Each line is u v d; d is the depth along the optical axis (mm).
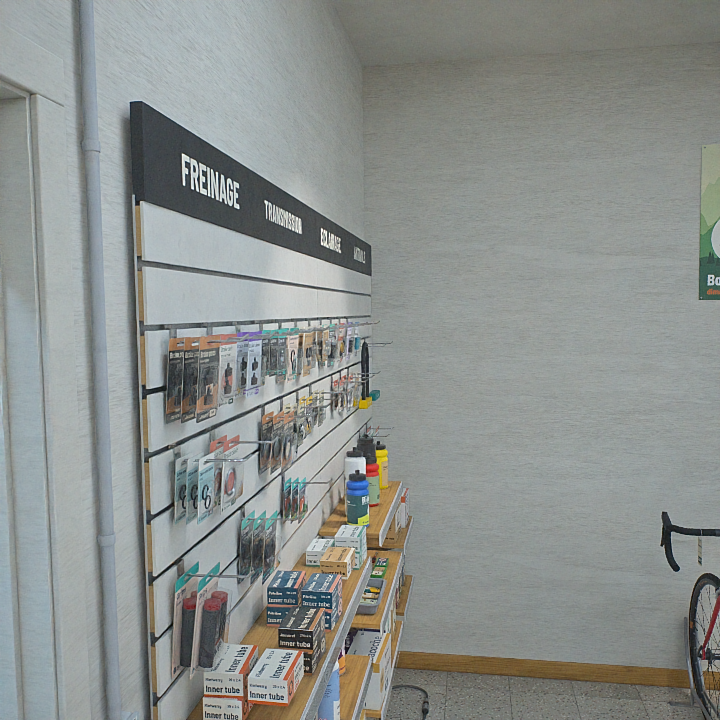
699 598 3334
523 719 3128
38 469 880
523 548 3451
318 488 2290
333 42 2700
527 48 3195
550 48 3199
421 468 3503
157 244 1126
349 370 2861
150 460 1108
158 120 1120
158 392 1139
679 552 3333
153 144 1103
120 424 1072
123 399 1081
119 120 1070
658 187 3227
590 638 3431
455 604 3527
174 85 1266
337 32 2780
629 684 3408
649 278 3263
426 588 3544
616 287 3289
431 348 3450
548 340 3357
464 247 3388
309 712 1289
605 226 3277
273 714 1244
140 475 1136
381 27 2938
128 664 1097
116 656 1015
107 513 995
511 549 3461
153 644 1139
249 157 1689
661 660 3384
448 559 3515
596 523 3385
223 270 1422
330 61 2644
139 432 1133
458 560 3507
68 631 913
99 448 987
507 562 3468
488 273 3379
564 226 3306
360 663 2023
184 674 1230
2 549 883
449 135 3360
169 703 1169
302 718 1237
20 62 817
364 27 2936
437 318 3434
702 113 3174
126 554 1091
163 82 1221
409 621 3572
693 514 3310
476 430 3445
